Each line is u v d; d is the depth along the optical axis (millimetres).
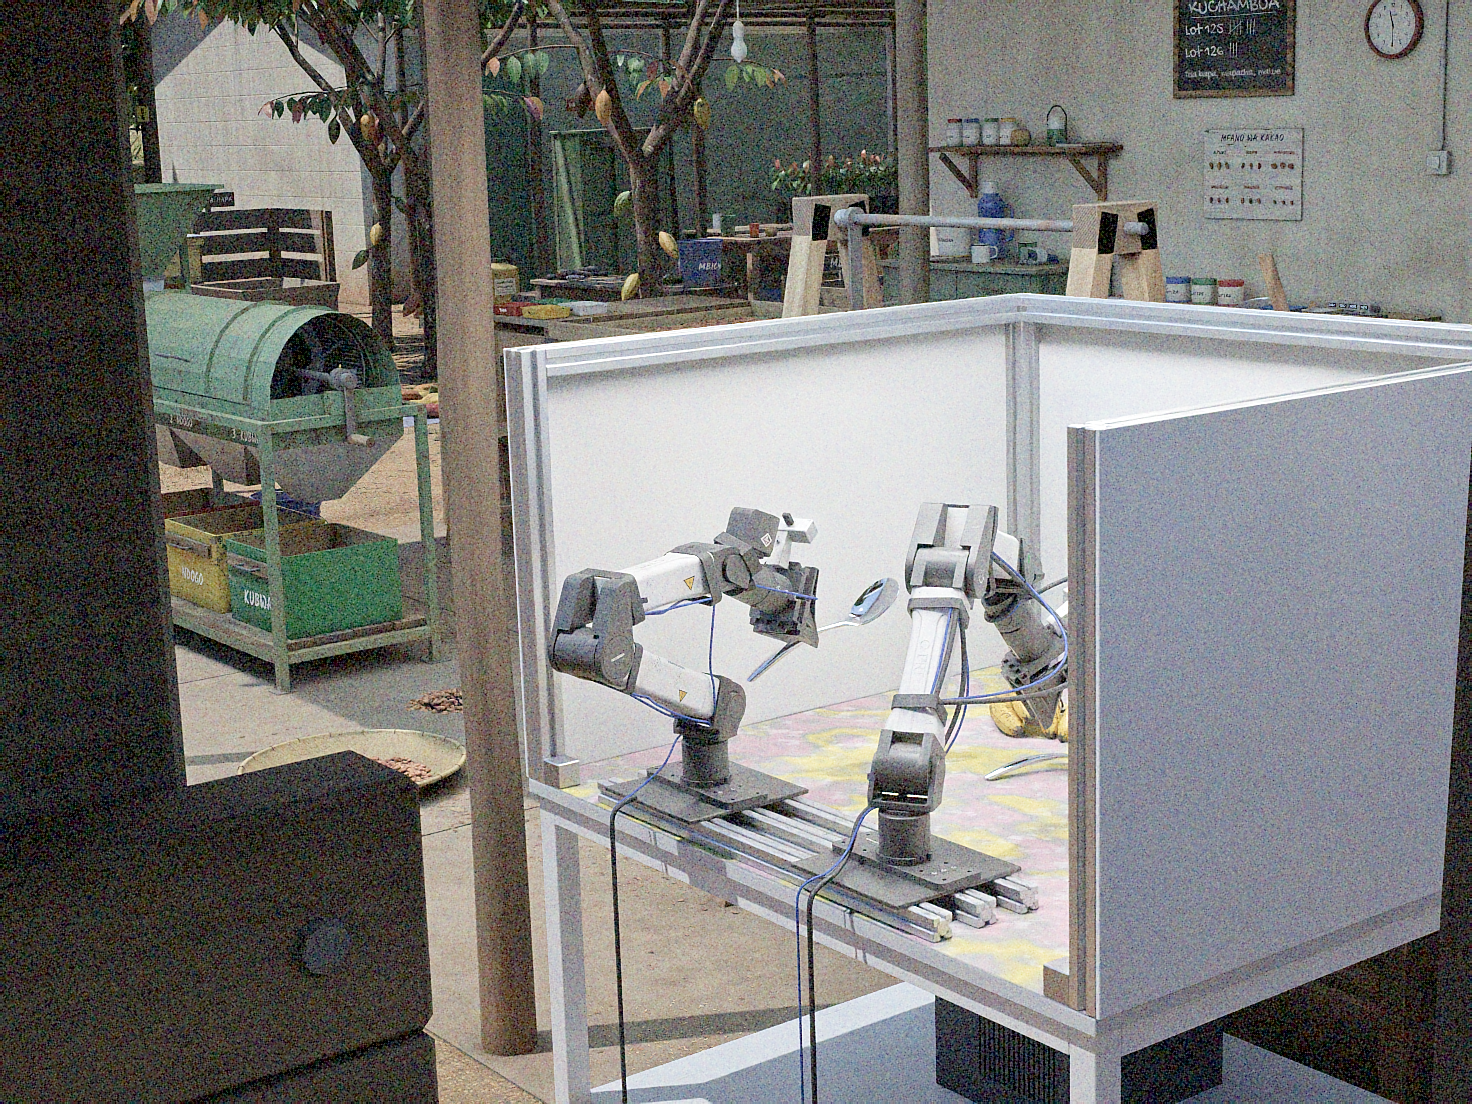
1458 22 8118
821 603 3444
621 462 3181
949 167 10133
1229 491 2279
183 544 7047
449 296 3716
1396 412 2427
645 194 11816
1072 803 2259
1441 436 2482
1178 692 2275
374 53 18941
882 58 22379
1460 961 330
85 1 225
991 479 3626
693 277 12576
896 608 3540
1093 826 2239
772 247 15259
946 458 3559
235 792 238
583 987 3211
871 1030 3466
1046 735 3263
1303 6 8652
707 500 3283
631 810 2972
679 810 2876
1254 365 3241
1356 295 8654
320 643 6581
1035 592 2929
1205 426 2243
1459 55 8135
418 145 17821
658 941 4472
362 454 6627
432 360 13830
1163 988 2327
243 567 6702
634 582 2757
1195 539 2258
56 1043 220
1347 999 3478
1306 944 2474
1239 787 2355
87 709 235
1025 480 3617
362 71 13828
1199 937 2351
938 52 10321
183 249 7706
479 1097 3804
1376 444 2414
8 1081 218
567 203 18355
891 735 2636
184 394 6863
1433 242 8340
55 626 232
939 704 2640
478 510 3780
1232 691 2326
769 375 3320
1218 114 9064
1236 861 2370
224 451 6791
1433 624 2522
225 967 231
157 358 7022
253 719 6211
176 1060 229
